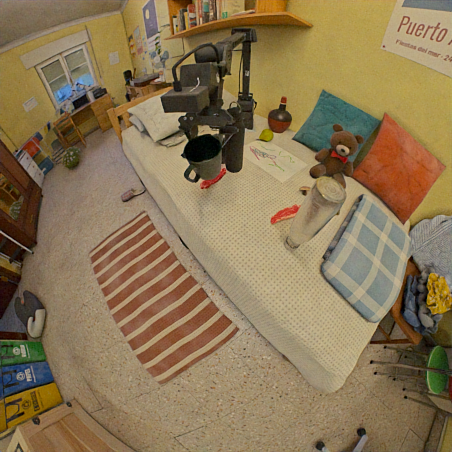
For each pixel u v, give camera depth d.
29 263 0.968
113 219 1.266
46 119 1.463
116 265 1.038
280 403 0.545
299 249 0.468
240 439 0.384
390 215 0.529
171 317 0.867
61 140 1.832
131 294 0.933
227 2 0.315
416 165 0.353
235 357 0.746
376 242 0.380
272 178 0.630
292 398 0.556
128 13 0.817
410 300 0.401
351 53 0.324
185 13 0.474
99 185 1.526
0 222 0.563
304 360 0.361
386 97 0.355
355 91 0.471
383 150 0.454
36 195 1.293
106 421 0.340
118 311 0.859
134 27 1.058
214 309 0.896
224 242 0.490
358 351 0.283
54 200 1.474
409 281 0.457
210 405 0.560
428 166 0.310
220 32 0.676
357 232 0.399
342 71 0.440
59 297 0.848
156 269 1.032
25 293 0.665
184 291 0.954
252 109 0.705
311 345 0.328
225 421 0.484
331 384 0.269
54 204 1.432
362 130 0.512
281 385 0.623
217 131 0.848
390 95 0.330
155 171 0.684
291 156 0.714
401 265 0.325
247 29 0.304
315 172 0.593
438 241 0.344
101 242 1.134
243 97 0.662
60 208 1.383
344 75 0.450
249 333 0.822
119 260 1.060
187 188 0.606
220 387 0.637
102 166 1.729
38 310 0.635
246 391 0.618
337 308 0.365
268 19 0.358
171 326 0.838
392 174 0.458
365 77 0.370
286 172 0.650
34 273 0.917
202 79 0.210
